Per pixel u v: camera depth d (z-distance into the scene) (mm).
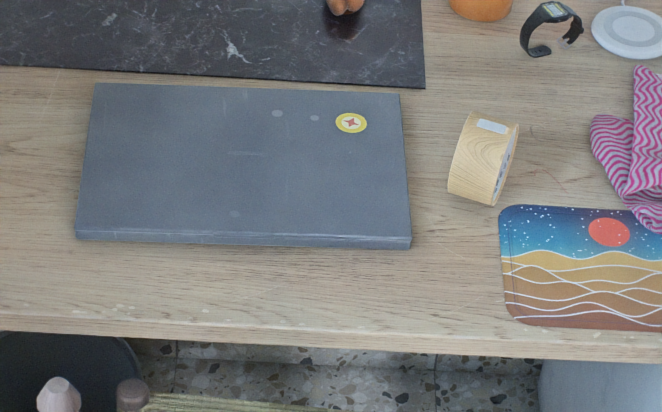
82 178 1562
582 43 1836
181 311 1471
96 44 1764
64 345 2115
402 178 1596
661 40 1834
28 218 1549
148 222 1521
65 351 2122
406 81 1753
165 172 1577
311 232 1527
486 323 1487
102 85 1674
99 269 1504
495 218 1598
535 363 2422
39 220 1548
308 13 1836
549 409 2309
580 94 1762
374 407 2372
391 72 1763
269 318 1472
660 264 1562
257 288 1500
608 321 1498
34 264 1502
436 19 1850
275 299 1491
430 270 1535
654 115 1707
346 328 1470
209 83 1729
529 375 2442
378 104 1683
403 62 1778
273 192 1566
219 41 1784
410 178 1635
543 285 1528
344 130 1646
